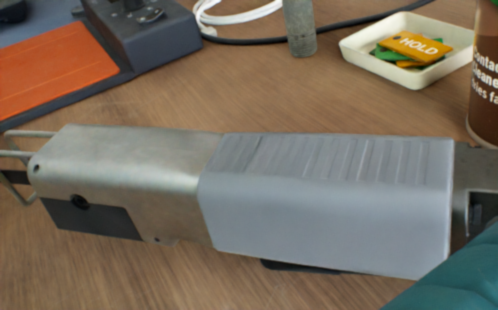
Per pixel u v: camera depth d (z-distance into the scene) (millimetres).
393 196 153
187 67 395
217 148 192
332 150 176
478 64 237
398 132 277
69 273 238
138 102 364
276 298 204
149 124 336
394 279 201
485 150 161
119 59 414
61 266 243
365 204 156
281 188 167
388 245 160
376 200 154
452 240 152
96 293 225
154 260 234
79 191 203
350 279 205
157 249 240
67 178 202
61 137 220
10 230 273
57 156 208
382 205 154
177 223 194
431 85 308
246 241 185
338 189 160
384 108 298
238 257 226
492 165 155
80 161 202
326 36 392
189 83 373
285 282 210
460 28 331
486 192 147
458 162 159
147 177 187
